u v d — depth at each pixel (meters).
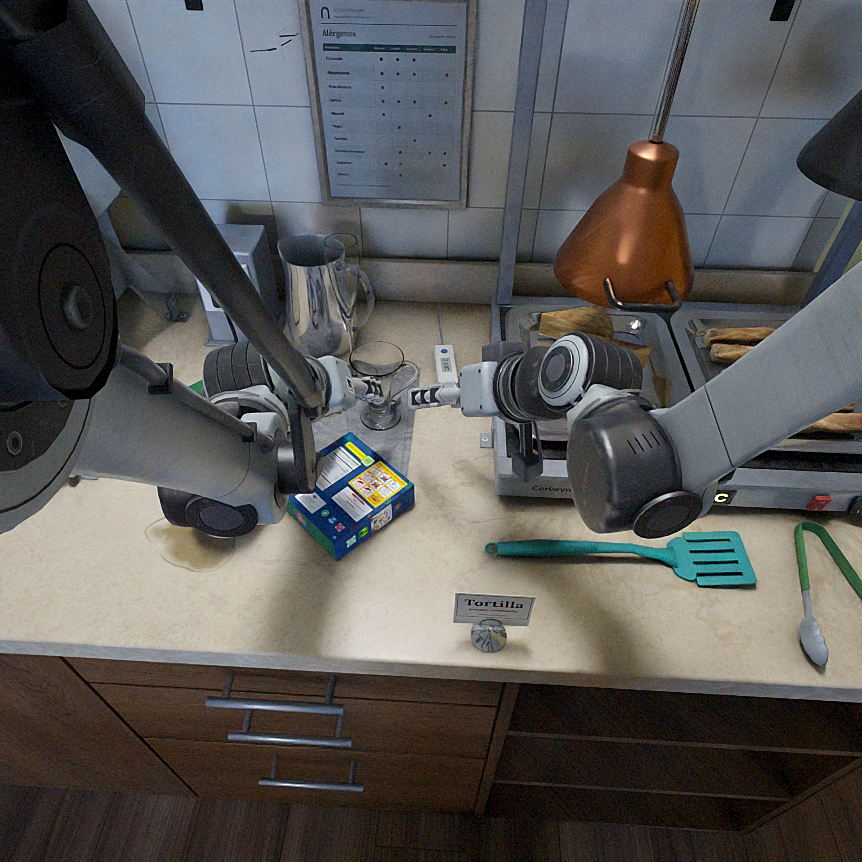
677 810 1.220
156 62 0.889
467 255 1.083
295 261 0.968
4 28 0.094
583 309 0.932
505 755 1.067
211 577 0.722
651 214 0.670
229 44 0.867
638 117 0.906
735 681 0.641
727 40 0.830
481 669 0.654
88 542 0.756
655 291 0.698
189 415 0.276
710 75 0.861
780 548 0.754
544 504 0.800
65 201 0.128
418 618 0.687
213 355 0.501
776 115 0.893
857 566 0.736
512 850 1.271
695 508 0.406
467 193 1.003
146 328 1.064
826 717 0.883
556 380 0.487
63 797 1.336
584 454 0.431
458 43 0.846
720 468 0.361
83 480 0.825
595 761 1.061
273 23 0.846
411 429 0.893
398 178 0.986
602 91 0.883
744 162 0.943
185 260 0.186
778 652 0.661
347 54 0.864
